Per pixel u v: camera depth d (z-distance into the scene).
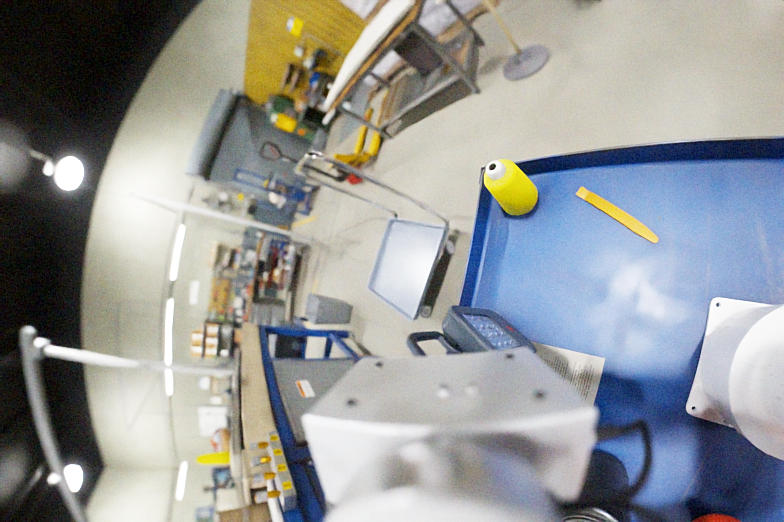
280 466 0.408
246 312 3.551
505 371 0.109
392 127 2.217
